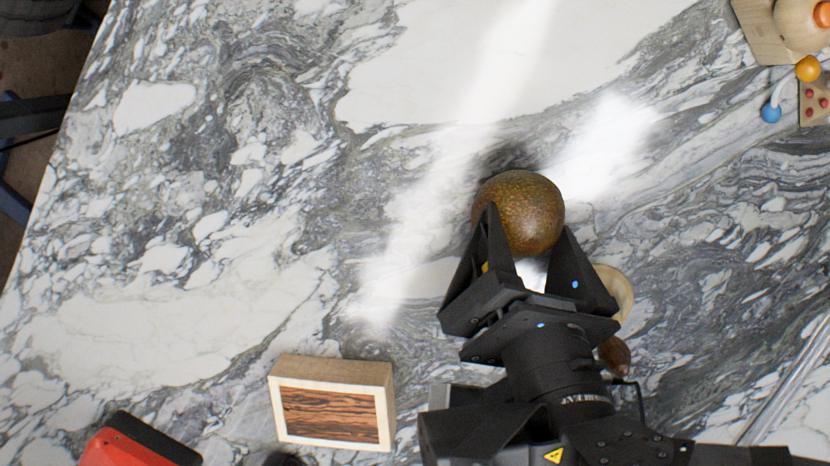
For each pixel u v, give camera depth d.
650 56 0.623
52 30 0.998
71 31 1.417
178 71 0.625
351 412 0.553
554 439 0.363
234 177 0.620
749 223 0.615
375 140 0.621
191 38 0.627
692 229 0.615
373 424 0.552
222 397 0.608
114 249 0.617
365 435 0.552
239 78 0.625
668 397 0.606
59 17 1.004
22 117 1.019
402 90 0.623
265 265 0.616
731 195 0.616
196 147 0.622
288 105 0.623
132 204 0.619
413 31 0.626
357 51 0.625
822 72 0.621
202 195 0.619
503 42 0.625
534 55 0.624
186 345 0.611
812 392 0.603
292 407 0.553
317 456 0.604
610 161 0.619
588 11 0.625
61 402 0.607
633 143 0.620
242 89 0.624
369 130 0.622
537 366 0.409
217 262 0.616
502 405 0.379
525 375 0.409
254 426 0.606
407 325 0.612
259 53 0.625
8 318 0.612
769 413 0.583
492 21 0.626
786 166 0.617
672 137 0.619
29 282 0.615
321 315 0.613
